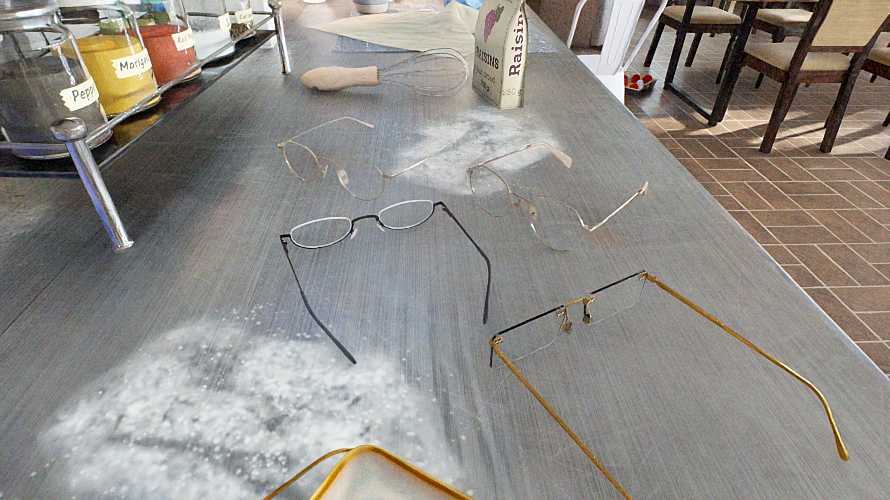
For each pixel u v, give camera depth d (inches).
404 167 20.42
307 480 9.54
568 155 21.57
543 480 9.63
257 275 14.60
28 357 11.95
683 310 13.63
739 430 10.59
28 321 12.93
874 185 95.81
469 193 18.74
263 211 17.49
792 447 10.29
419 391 11.30
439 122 24.43
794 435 10.52
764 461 10.02
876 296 69.11
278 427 10.50
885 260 76.01
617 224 17.13
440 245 15.96
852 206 89.17
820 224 84.11
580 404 11.08
